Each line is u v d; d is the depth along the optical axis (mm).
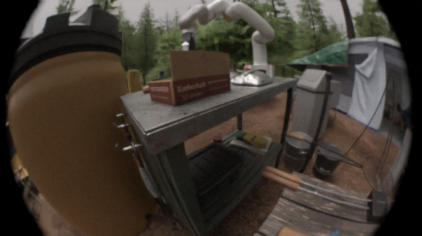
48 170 136
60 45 150
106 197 342
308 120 1112
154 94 258
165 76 545
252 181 576
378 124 731
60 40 142
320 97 986
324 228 130
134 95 421
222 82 290
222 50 8063
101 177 342
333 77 1978
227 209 442
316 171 716
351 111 1496
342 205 156
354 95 1393
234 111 230
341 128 1265
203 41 8031
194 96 237
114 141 439
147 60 13727
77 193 227
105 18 303
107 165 381
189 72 216
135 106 243
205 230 336
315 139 436
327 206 188
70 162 228
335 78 1910
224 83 296
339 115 1705
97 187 314
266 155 756
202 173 507
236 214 615
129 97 391
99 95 363
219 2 471
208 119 188
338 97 1344
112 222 332
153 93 260
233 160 571
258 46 591
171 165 187
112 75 438
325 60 1951
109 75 416
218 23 7386
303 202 243
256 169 654
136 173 560
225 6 487
